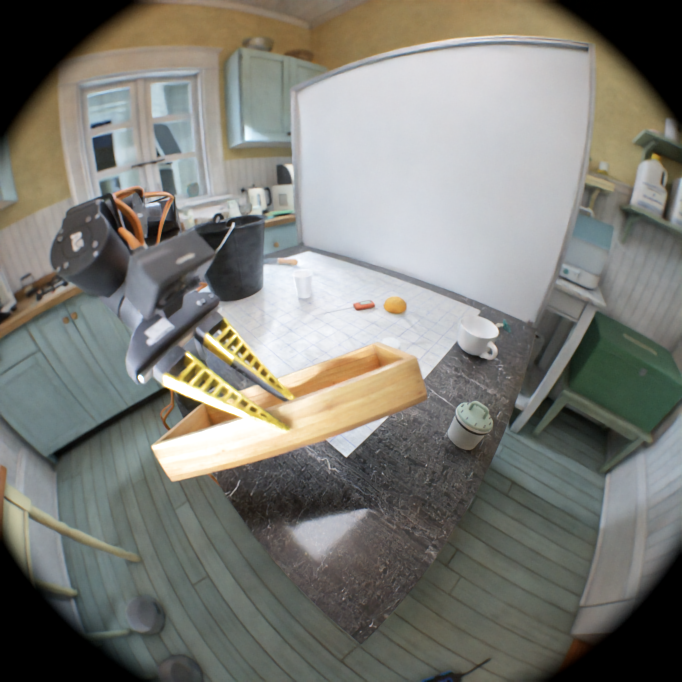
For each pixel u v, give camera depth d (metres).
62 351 0.770
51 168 0.619
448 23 0.670
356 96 0.724
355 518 0.296
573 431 1.113
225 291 0.789
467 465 0.353
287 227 1.538
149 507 0.805
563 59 0.241
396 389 0.236
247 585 0.622
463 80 0.467
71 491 0.721
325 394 0.227
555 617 0.379
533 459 1.023
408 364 0.235
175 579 0.575
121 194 0.150
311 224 1.276
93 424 0.989
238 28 0.860
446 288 0.905
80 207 0.115
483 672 0.291
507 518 0.804
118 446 1.032
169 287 0.147
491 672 0.284
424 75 0.528
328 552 0.255
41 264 0.806
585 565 0.507
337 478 0.348
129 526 0.699
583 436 1.069
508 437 1.159
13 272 0.655
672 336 0.634
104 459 0.942
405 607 0.569
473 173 0.628
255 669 0.347
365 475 0.352
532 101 0.382
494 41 0.319
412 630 0.491
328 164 1.001
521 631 0.386
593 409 0.810
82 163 0.757
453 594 0.585
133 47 0.519
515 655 0.310
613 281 0.849
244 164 1.591
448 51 0.428
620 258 0.775
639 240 0.656
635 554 0.319
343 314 0.741
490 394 0.478
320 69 1.267
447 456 0.371
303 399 0.225
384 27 0.888
